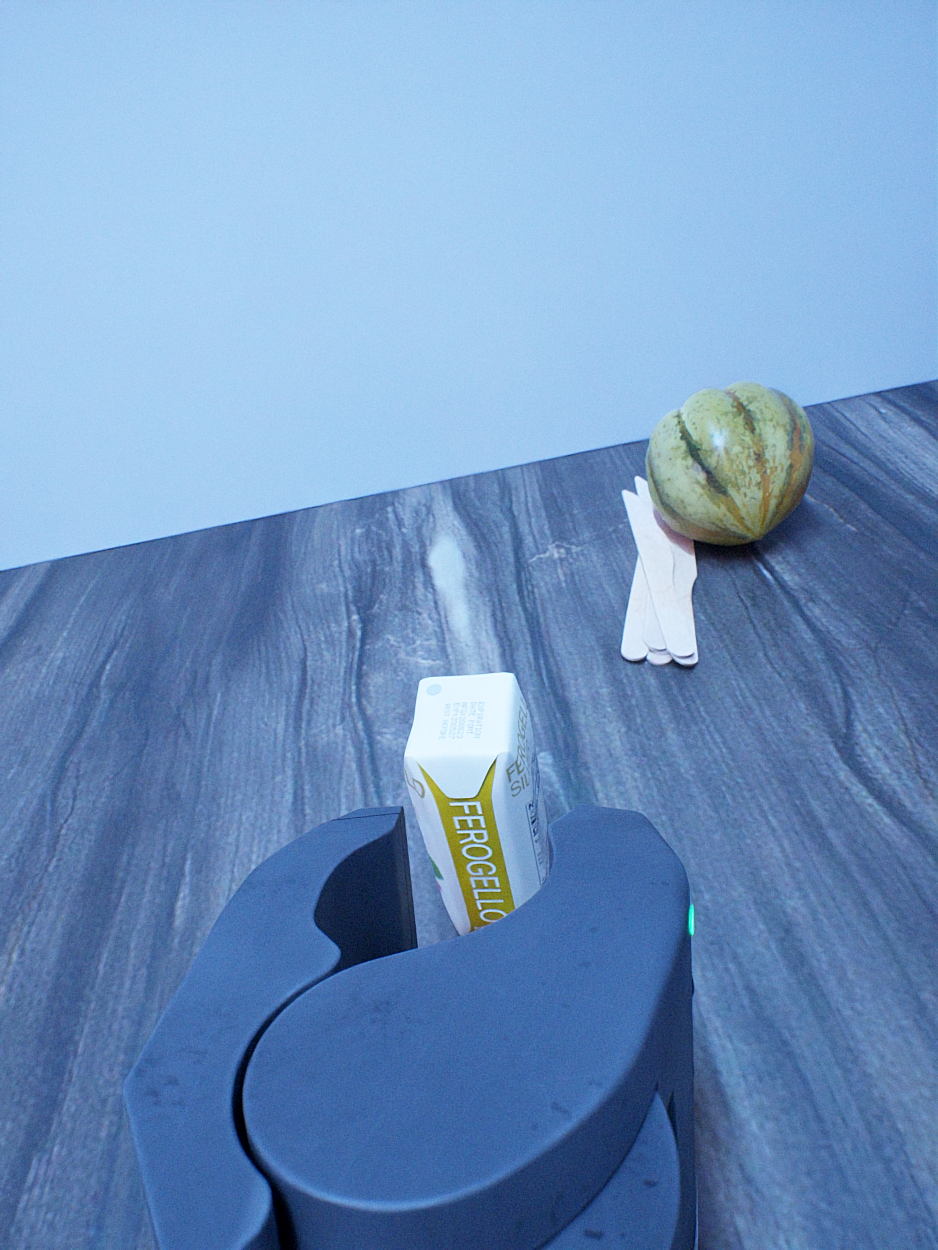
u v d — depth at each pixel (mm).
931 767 324
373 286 538
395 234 520
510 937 120
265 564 571
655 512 502
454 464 620
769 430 421
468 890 273
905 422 564
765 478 424
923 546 444
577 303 554
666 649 408
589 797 345
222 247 516
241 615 520
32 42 447
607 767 356
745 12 464
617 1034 99
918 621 395
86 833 384
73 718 463
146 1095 95
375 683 436
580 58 471
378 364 569
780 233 537
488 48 465
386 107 478
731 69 480
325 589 527
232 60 459
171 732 435
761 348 583
